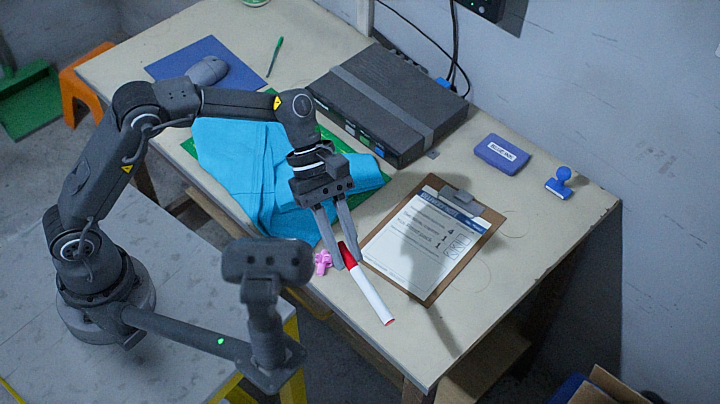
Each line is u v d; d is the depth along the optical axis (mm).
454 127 1472
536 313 1677
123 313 971
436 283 1235
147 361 1113
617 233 1429
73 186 946
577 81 1283
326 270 1257
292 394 1376
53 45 2674
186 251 1240
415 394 1228
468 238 1294
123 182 940
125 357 1117
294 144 977
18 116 2543
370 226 1316
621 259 1463
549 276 1556
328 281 1243
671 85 1145
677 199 1267
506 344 1763
